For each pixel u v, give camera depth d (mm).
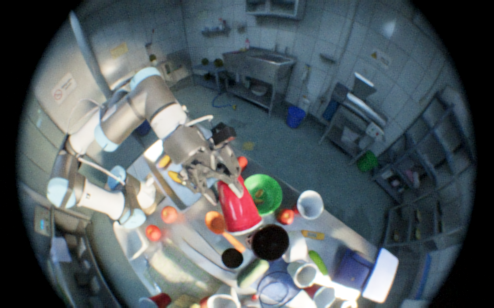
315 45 1060
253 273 305
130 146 1303
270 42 1393
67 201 66
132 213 251
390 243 718
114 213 204
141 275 271
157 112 156
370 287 126
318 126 1933
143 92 136
